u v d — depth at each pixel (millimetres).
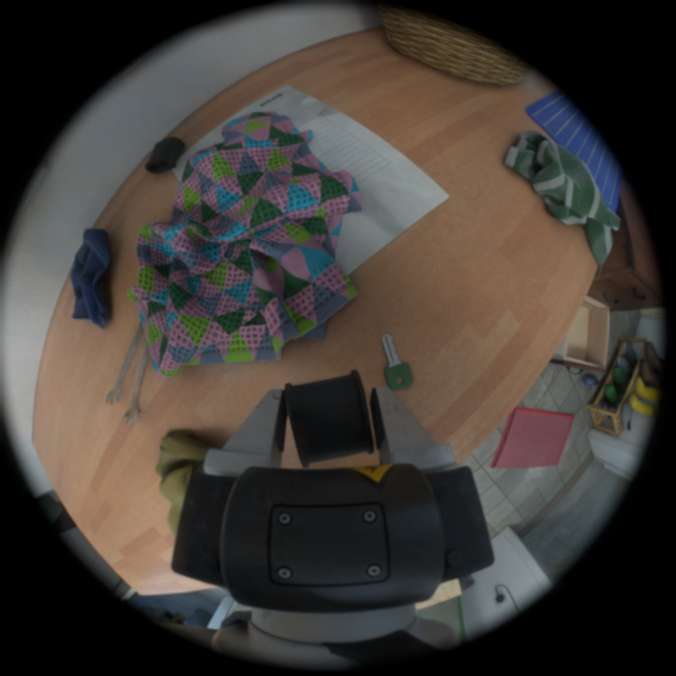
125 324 234
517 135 188
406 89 203
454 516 55
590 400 953
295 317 196
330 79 213
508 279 194
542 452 990
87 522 265
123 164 219
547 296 189
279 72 221
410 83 202
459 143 198
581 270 182
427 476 68
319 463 210
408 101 203
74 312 218
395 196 205
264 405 120
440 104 199
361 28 205
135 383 213
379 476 56
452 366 200
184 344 184
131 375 233
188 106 219
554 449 983
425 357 202
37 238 156
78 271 218
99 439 243
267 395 126
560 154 145
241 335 214
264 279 183
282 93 218
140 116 173
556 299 187
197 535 50
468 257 199
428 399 202
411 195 203
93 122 119
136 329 232
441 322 201
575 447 959
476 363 198
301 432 119
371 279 207
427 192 202
